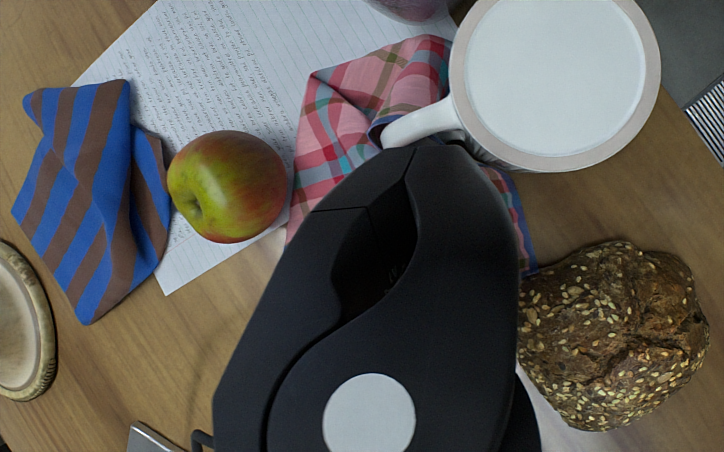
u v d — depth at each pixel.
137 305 0.331
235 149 0.231
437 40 0.232
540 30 0.150
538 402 0.251
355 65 0.257
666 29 0.992
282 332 0.093
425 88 0.210
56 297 0.359
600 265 0.219
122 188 0.296
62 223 0.346
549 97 0.151
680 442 0.228
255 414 0.080
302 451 0.073
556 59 0.149
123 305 0.335
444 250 0.098
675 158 0.219
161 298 0.323
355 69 0.257
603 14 0.143
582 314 0.212
